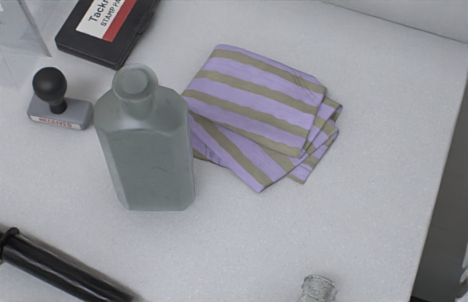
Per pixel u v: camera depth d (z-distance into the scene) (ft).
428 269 4.353
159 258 2.174
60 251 2.187
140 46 2.518
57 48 2.501
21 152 2.339
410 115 2.383
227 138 2.319
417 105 2.399
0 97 2.433
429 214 2.227
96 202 2.257
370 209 2.236
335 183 2.277
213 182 2.283
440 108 2.393
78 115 2.333
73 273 2.068
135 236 2.206
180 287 2.133
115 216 2.236
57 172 2.305
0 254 2.097
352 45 2.509
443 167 2.299
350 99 2.412
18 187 2.283
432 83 2.437
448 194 3.542
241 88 2.369
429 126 2.363
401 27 2.542
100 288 2.053
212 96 2.351
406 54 2.490
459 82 2.438
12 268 2.164
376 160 2.311
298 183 2.278
